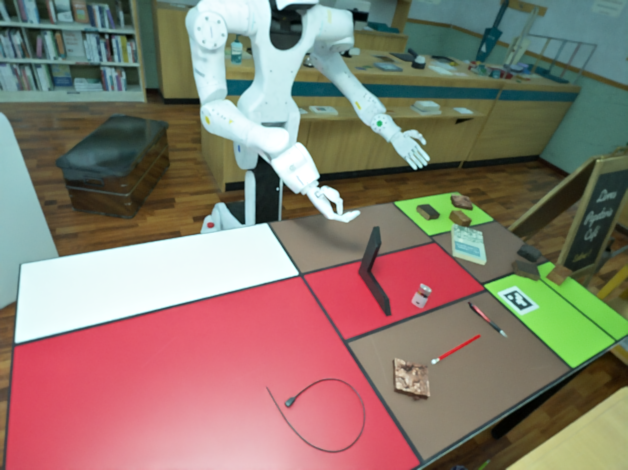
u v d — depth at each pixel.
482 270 1.202
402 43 4.597
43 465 0.593
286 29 1.102
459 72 3.183
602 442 0.811
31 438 0.619
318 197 0.983
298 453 0.675
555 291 1.182
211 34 0.986
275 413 0.725
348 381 0.807
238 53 2.158
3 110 3.174
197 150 3.195
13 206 1.496
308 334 0.887
